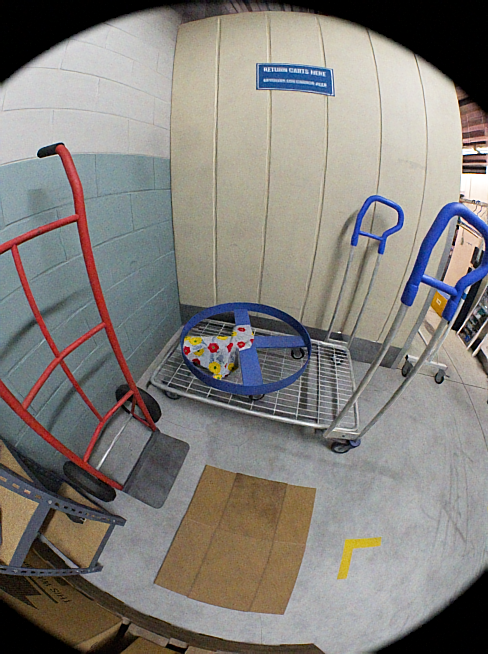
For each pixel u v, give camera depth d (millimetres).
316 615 235
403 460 750
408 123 344
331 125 553
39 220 403
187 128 738
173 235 1217
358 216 754
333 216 876
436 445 755
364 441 887
